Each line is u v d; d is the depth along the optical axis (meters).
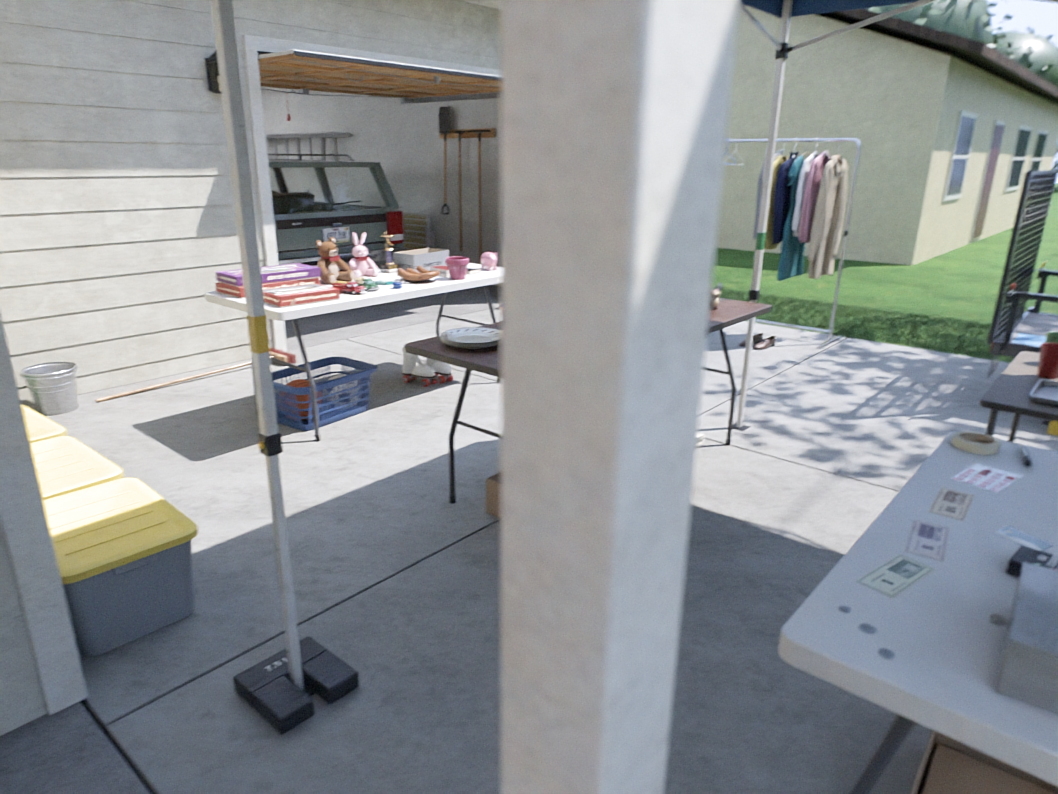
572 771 0.465
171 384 4.756
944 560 1.335
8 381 1.699
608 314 0.362
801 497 3.237
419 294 4.047
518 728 0.493
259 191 5.132
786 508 3.134
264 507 3.103
